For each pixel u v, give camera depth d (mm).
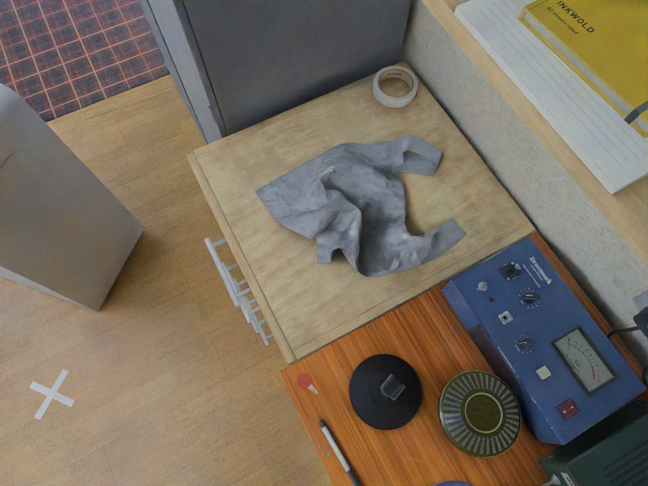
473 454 673
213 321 1720
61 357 1664
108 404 1604
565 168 364
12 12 2308
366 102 1006
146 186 1938
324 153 940
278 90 957
